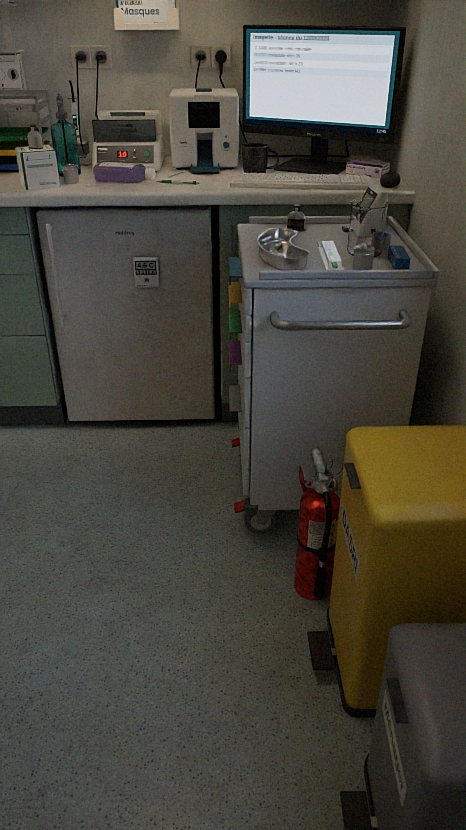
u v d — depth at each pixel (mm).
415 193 1996
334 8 2233
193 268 2146
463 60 1591
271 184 2016
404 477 1239
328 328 1506
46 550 1925
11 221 2035
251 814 1293
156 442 2405
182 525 2019
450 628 1133
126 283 2167
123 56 2291
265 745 1415
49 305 2299
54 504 2104
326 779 1352
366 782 1330
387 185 2020
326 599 1767
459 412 1660
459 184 1634
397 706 1030
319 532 1635
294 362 1631
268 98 2218
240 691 1528
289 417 1717
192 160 2228
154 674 1567
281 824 1277
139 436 2438
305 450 1775
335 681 1551
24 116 2384
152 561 1888
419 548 1197
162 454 2340
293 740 1425
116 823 1277
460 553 1207
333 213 2051
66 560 1890
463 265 1617
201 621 1703
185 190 1997
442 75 1740
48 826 1272
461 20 1599
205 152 2277
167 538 1970
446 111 1716
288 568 1865
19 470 2258
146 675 1564
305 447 1770
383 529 1170
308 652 1621
